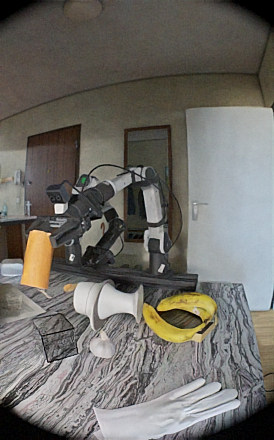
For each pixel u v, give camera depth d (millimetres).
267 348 1158
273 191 1699
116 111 2467
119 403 263
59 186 463
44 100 2745
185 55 1790
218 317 526
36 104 2835
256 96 1929
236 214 1836
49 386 286
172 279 821
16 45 1409
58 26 1284
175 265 2316
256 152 1738
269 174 1705
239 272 1834
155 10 1164
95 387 302
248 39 1334
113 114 2481
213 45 1550
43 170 2822
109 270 947
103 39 1554
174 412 226
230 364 344
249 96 1957
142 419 215
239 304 628
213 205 1909
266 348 1161
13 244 2841
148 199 828
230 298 686
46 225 486
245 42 1390
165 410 231
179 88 2210
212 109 1858
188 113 1944
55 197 472
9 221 1857
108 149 2515
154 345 450
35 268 379
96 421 217
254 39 1308
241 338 434
